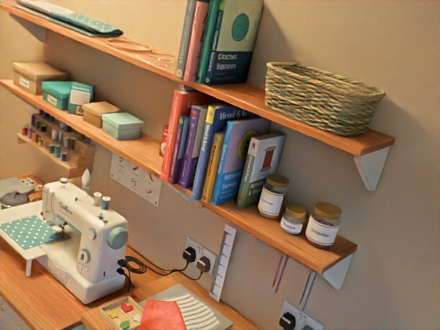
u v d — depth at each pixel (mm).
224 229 1634
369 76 1275
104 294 1693
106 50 1631
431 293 1264
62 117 1867
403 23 1198
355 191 1355
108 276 1673
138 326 1517
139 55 1595
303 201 1470
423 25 1169
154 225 1939
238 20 1376
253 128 1420
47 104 1964
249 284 1665
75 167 2065
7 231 1820
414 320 1306
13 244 1755
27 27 2126
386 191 1297
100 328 1500
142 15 1786
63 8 1977
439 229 1224
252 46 1470
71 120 1848
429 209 1232
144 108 1863
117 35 1807
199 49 1366
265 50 1469
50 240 1813
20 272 1747
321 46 1349
